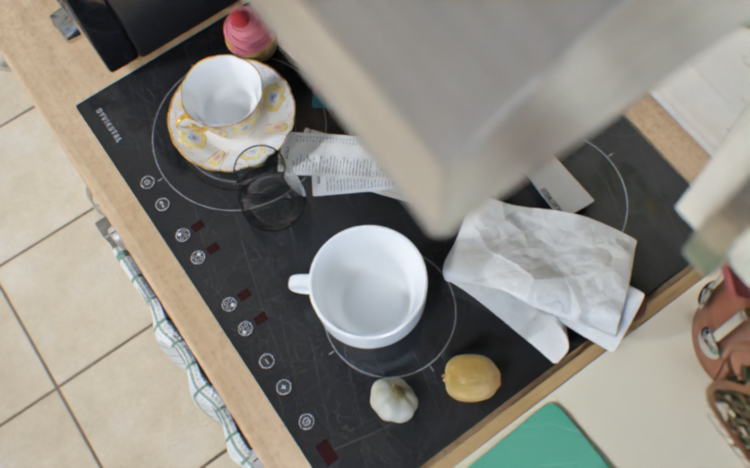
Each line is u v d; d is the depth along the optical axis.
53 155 2.038
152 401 1.803
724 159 0.385
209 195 0.964
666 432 0.827
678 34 0.227
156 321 1.127
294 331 0.898
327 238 0.936
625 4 0.186
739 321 0.709
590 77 0.210
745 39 0.804
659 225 0.920
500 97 0.195
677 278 0.902
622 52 0.210
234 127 0.926
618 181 0.942
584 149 0.959
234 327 0.904
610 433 0.829
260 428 0.868
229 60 0.942
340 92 0.244
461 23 0.200
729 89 0.867
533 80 0.192
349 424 0.859
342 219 0.944
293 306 0.909
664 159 0.954
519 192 0.944
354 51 0.212
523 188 0.945
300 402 0.870
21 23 1.072
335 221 0.943
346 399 0.869
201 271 0.930
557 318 0.864
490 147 0.206
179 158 0.984
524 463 0.817
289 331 0.899
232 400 0.880
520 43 0.194
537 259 0.874
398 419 0.830
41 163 2.032
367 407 0.864
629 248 0.883
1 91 2.113
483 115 0.196
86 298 1.898
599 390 0.845
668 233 0.916
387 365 0.879
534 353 0.876
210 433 1.771
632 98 0.249
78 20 0.919
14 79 2.124
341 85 0.238
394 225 0.937
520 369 0.870
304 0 0.220
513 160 0.225
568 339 0.879
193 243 0.943
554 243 0.888
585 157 0.955
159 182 0.973
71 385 1.826
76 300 1.898
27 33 1.066
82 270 1.924
